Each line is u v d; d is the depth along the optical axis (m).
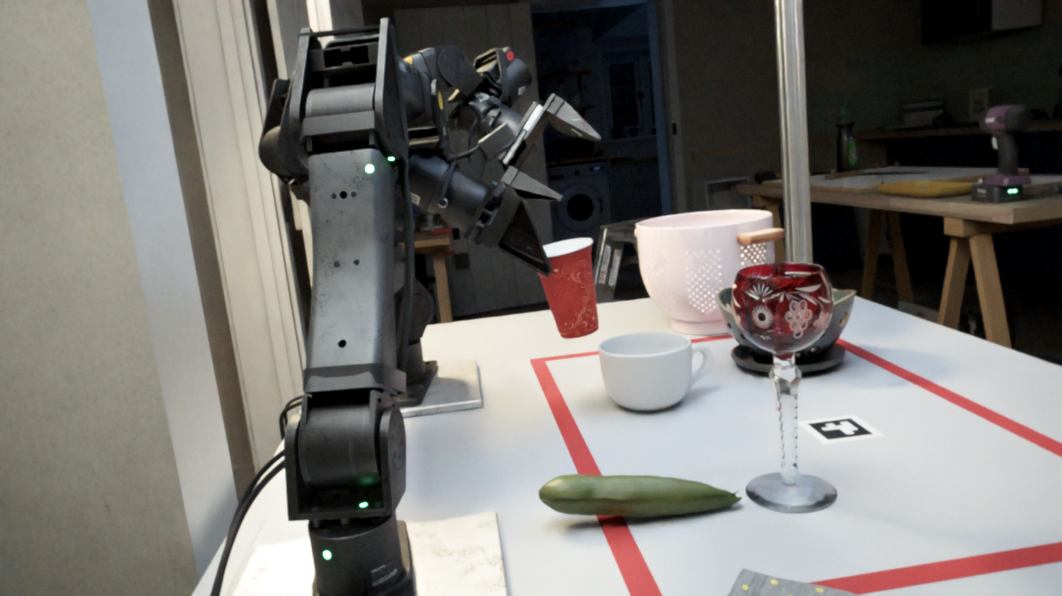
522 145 1.111
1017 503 0.629
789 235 1.571
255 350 1.976
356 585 0.538
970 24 4.407
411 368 1.068
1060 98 4.210
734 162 5.270
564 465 0.798
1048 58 4.290
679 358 0.900
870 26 5.229
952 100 5.116
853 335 1.156
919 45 5.291
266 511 0.771
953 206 1.910
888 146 4.923
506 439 0.887
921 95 5.339
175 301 0.733
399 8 4.854
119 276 0.652
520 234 0.884
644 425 0.885
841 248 5.230
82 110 0.628
